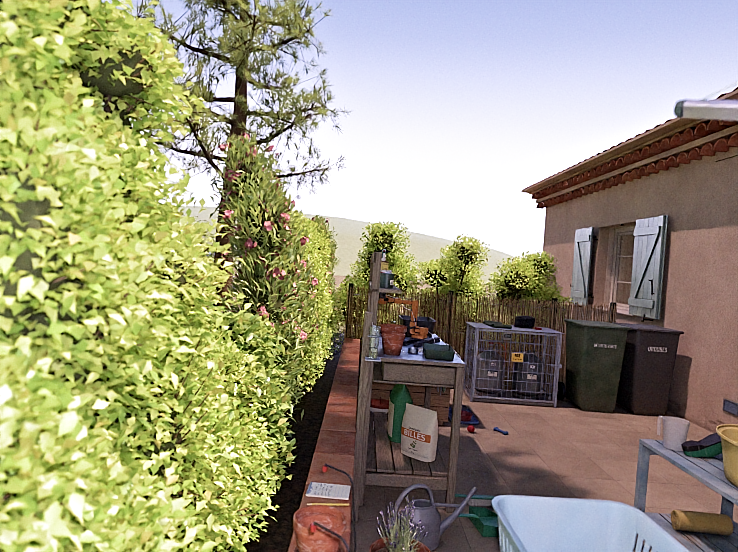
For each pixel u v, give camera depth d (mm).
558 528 1333
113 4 1215
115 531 929
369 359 2635
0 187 827
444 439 4162
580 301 7920
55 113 978
